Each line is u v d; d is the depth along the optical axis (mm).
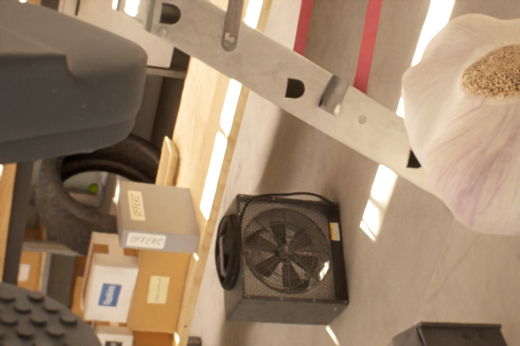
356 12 2822
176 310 3193
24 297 154
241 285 2542
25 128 110
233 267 2556
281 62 1613
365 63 1695
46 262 5230
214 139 3012
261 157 3523
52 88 111
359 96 1668
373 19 1684
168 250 3047
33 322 146
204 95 3201
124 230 2967
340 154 2814
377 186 2546
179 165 3434
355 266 2620
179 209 3132
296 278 2641
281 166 3300
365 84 1703
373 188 2569
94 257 3072
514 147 235
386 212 2476
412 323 2267
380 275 2465
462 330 280
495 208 238
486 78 247
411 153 1785
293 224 2693
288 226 2801
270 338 3206
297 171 3143
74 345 142
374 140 1693
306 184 3051
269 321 2681
